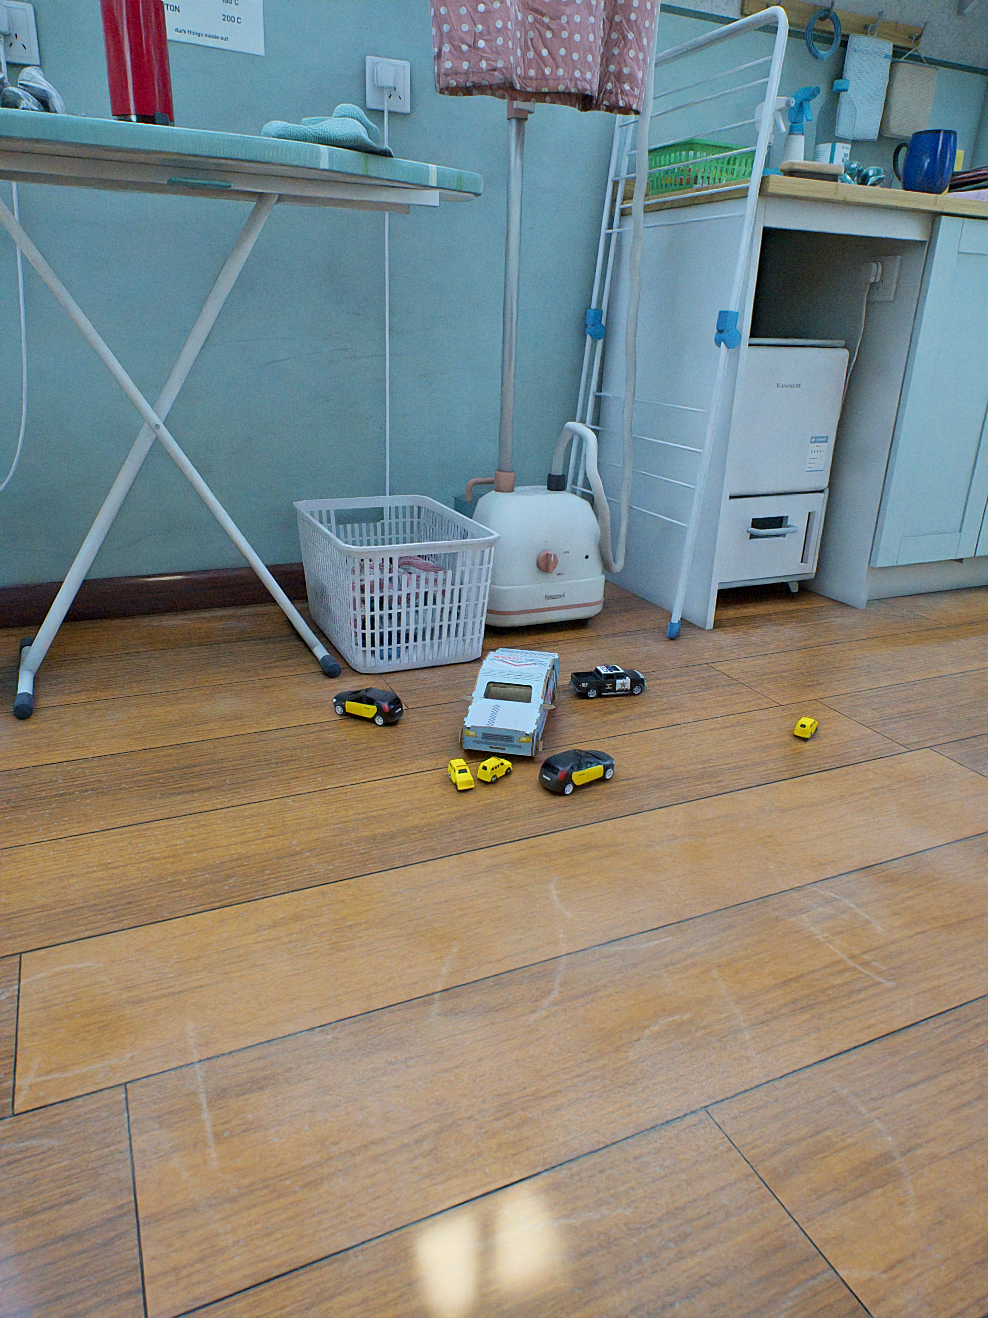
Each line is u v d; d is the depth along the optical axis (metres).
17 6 1.400
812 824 1.115
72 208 1.525
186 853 1.013
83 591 1.727
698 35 1.877
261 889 0.955
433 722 1.360
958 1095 0.726
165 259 1.608
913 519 1.936
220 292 1.374
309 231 1.691
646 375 1.891
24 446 1.614
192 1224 0.604
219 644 1.647
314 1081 0.719
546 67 1.390
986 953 0.894
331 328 1.767
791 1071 0.744
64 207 1.519
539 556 1.685
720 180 1.782
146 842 1.032
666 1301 0.566
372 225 1.735
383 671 1.533
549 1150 0.666
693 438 1.773
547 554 1.682
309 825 1.077
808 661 1.661
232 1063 0.734
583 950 0.880
